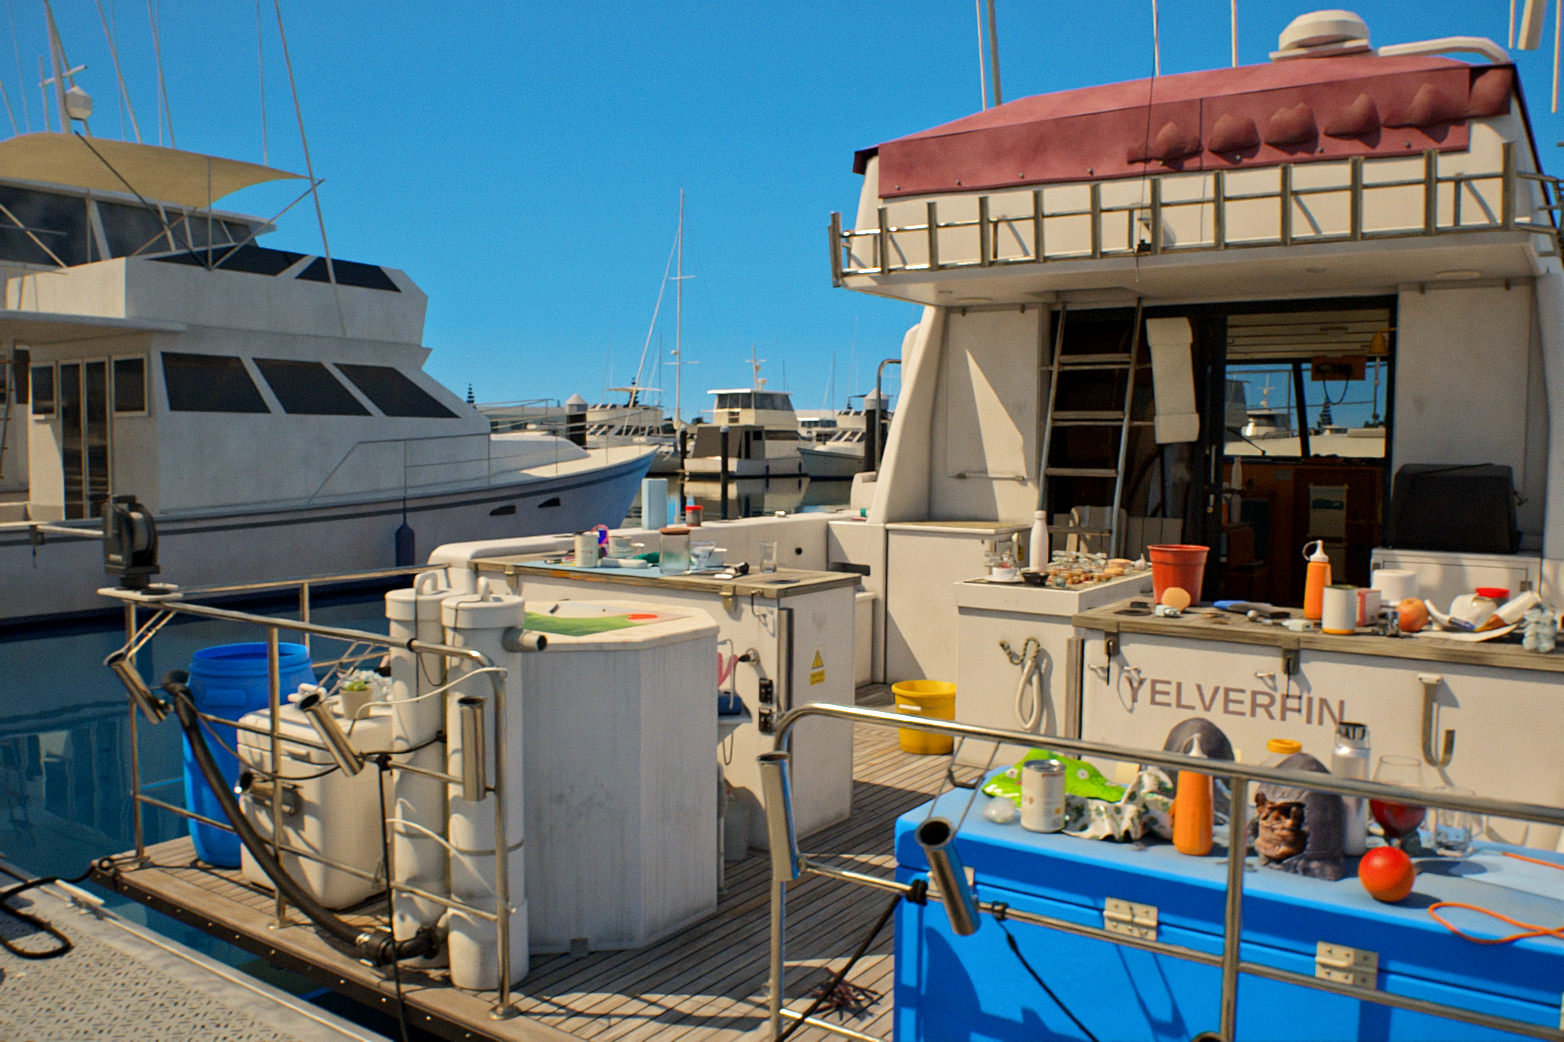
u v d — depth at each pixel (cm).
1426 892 185.6
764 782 216.0
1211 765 178.2
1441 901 181.7
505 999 267.8
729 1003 275.5
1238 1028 190.7
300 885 327.7
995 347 654.0
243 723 321.1
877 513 646.0
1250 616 307.4
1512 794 264.8
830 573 415.4
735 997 278.6
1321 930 182.4
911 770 476.4
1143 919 197.5
